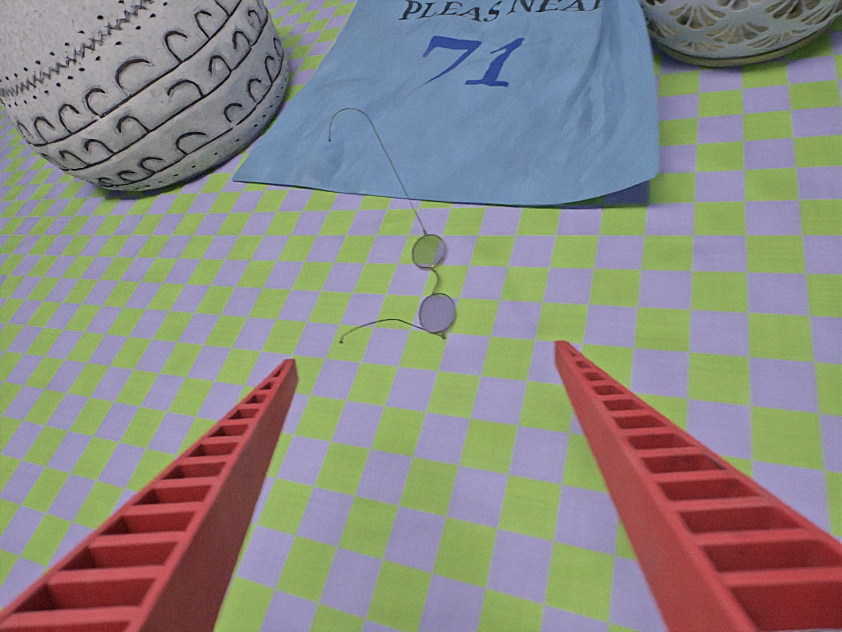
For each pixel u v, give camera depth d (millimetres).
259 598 228
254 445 147
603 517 204
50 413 334
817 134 273
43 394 346
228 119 417
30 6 358
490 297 279
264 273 346
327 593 220
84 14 356
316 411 273
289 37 539
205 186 429
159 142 400
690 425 213
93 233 442
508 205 312
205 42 389
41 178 533
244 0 420
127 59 367
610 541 199
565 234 287
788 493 190
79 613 93
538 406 237
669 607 106
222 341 323
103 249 423
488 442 235
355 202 358
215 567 118
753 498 107
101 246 426
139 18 366
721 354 225
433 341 274
